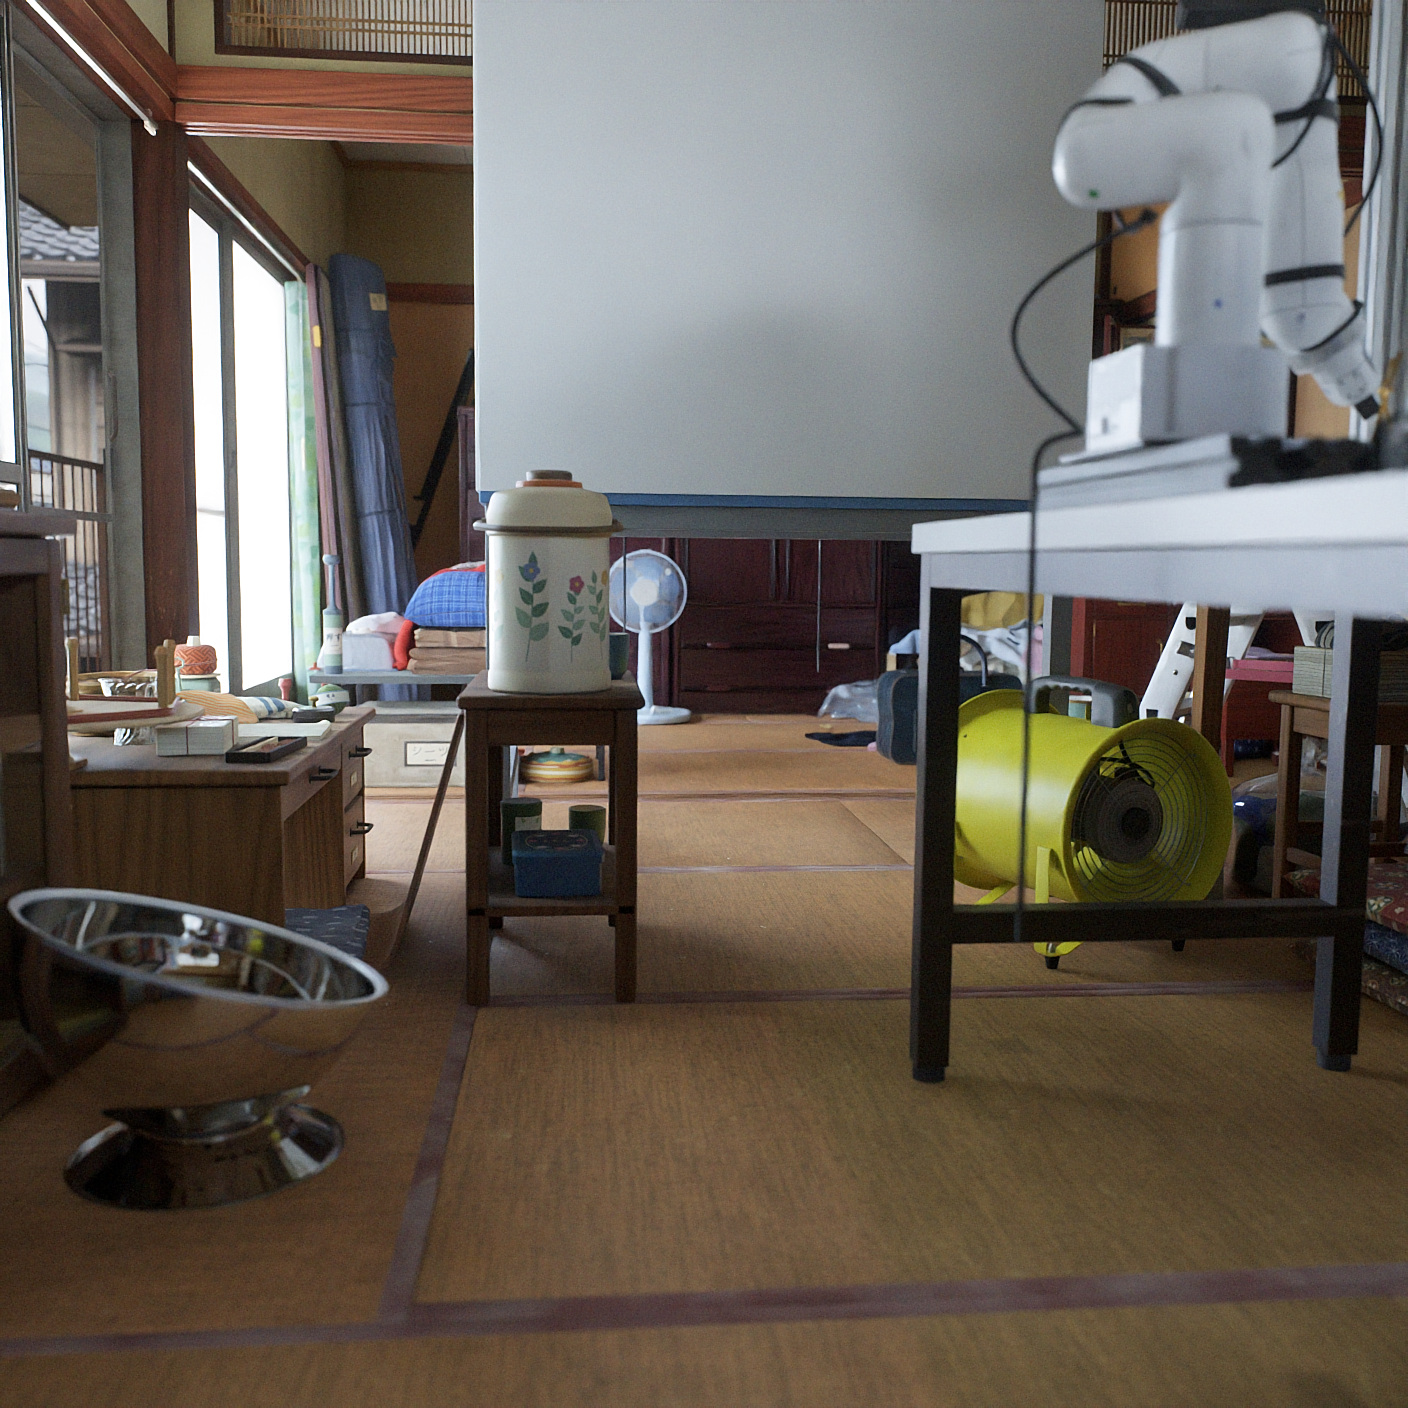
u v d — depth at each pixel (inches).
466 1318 47.22
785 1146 61.38
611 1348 45.47
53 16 111.06
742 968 88.40
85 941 62.52
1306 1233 53.84
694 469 101.35
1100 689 90.64
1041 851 88.15
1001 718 98.00
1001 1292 49.17
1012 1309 48.03
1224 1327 47.10
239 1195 55.71
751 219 100.04
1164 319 44.14
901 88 100.36
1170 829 90.58
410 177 245.57
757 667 236.98
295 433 211.91
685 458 101.19
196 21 139.44
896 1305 48.21
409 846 125.07
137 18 126.11
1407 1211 55.80
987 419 103.53
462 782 157.90
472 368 241.90
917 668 232.24
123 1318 46.94
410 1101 66.04
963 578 60.99
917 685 177.93
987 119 101.31
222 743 84.05
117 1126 62.45
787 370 101.42
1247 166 42.47
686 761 180.44
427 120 141.76
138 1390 42.93
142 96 132.01
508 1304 48.02
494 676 80.34
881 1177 58.37
